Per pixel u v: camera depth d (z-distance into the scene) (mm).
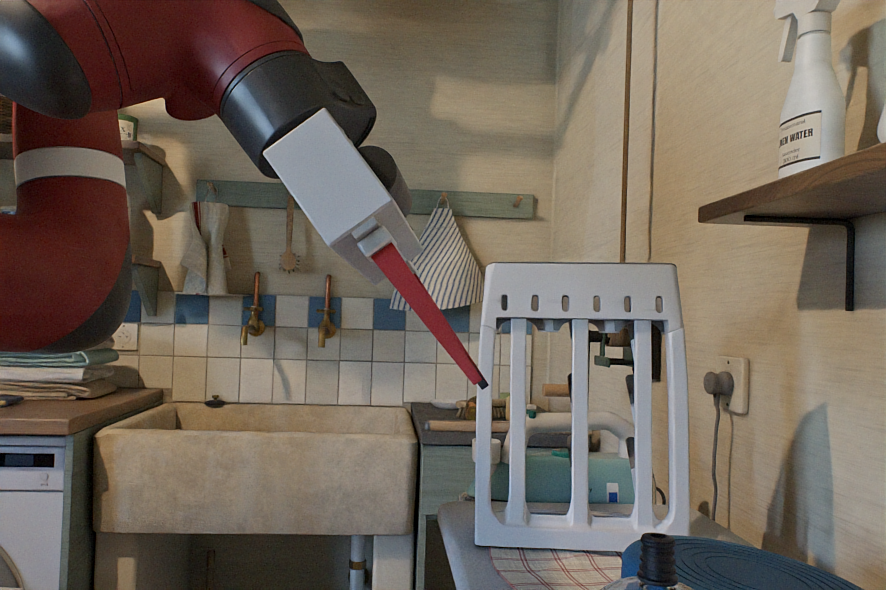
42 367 1817
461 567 739
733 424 1063
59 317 664
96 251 701
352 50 2201
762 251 999
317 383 2167
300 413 2120
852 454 798
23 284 624
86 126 729
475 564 744
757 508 990
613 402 1607
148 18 470
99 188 728
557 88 2240
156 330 2136
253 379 2154
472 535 844
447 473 1639
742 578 541
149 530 1605
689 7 1274
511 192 2229
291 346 2164
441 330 426
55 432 1499
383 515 1641
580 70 1984
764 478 975
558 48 2243
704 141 1193
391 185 461
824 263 859
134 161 2084
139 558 1664
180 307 2142
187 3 483
